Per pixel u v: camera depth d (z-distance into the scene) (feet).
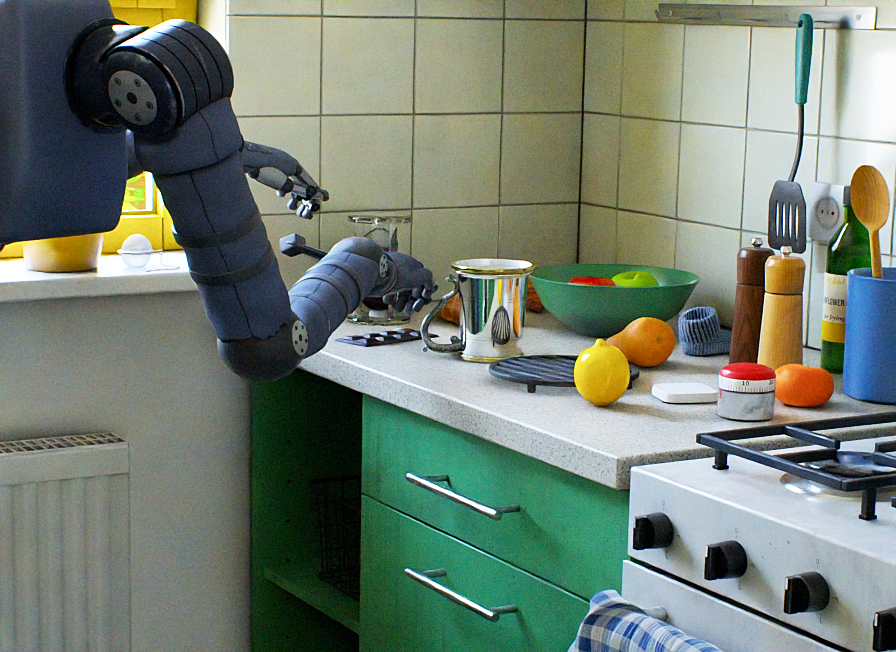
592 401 7.349
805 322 8.717
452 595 7.454
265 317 6.821
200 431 9.389
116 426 9.174
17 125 6.390
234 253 6.672
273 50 9.201
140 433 9.239
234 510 9.551
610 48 9.843
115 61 6.362
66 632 8.873
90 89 6.470
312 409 9.537
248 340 6.865
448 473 7.699
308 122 9.354
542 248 10.126
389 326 9.095
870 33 8.218
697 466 6.535
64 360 8.992
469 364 8.179
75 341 9.002
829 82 8.461
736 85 9.007
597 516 6.816
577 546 6.941
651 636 6.086
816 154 8.572
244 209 6.658
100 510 8.832
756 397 7.123
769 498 6.126
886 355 7.457
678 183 9.459
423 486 7.581
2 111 6.409
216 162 6.542
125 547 8.941
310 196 8.782
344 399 9.614
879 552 5.540
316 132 9.384
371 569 8.335
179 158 6.450
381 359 8.255
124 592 8.978
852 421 6.740
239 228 6.637
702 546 6.207
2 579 8.662
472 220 9.891
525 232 10.058
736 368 7.156
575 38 10.001
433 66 9.630
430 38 9.595
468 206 9.877
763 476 6.412
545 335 8.928
